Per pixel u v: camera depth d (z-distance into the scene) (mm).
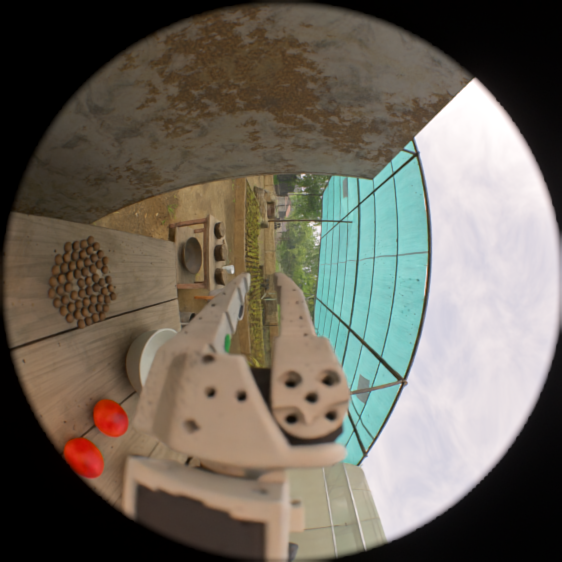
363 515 701
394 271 2688
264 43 55
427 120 120
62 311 65
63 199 170
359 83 101
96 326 147
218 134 206
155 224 1161
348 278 4965
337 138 226
